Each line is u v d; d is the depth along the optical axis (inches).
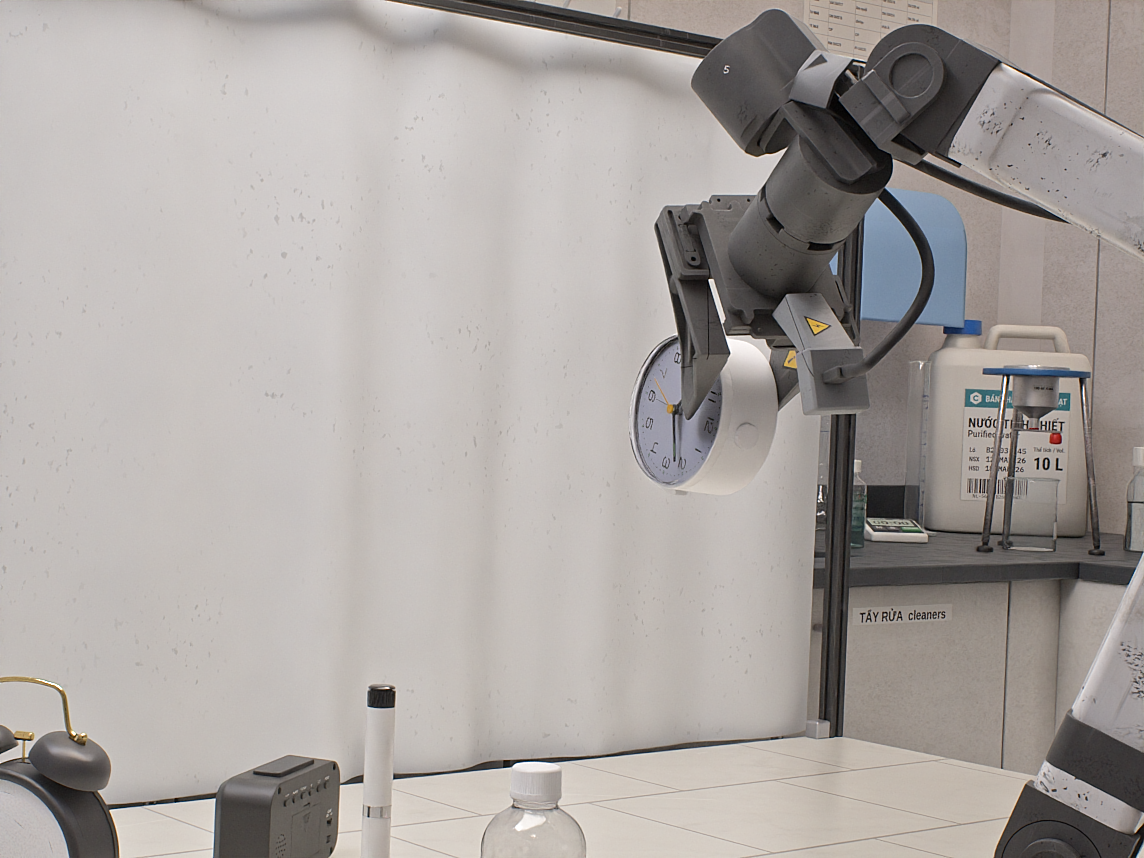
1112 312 132.46
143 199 67.98
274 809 57.18
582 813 69.76
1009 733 101.76
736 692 86.29
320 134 72.06
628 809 70.75
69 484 66.99
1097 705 42.91
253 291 71.18
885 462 131.06
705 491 51.61
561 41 79.11
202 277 69.84
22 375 65.82
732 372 50.34
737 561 86.08
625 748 82.56
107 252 67.36
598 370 80.68
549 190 79.13
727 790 74.96
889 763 82.10
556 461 79.82
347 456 73.09
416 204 75.13
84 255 66.92
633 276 81.77
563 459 80.00
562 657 80.42
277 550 71.91
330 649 72.71
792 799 73.75
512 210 78.32
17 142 65.48
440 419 75.80
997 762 101.28
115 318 67.60
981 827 70.14
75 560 67.24
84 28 66.59
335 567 72.77
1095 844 42.58
